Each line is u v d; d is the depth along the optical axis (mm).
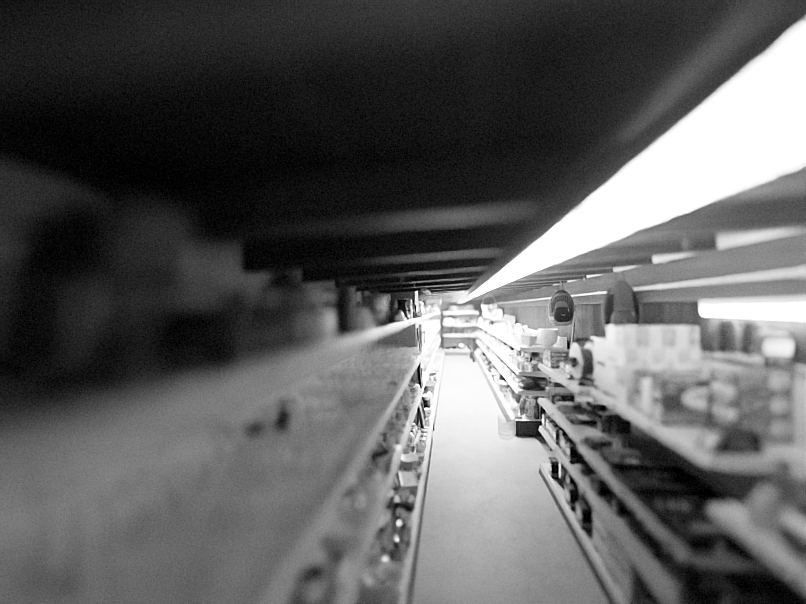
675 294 2472
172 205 1056
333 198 997
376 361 3919
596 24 536
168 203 1058
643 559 1753
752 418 1510
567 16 518
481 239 1657
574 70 642
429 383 6731
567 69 638
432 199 965
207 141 809
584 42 573
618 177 567
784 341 1642
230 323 749
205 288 1516
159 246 541
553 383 4124
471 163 954
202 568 847
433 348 9304
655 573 1658
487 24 524
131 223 515
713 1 504
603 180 619
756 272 1806
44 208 723
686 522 1527
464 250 1665
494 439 4748
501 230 1647
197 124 737
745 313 1886
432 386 6558
